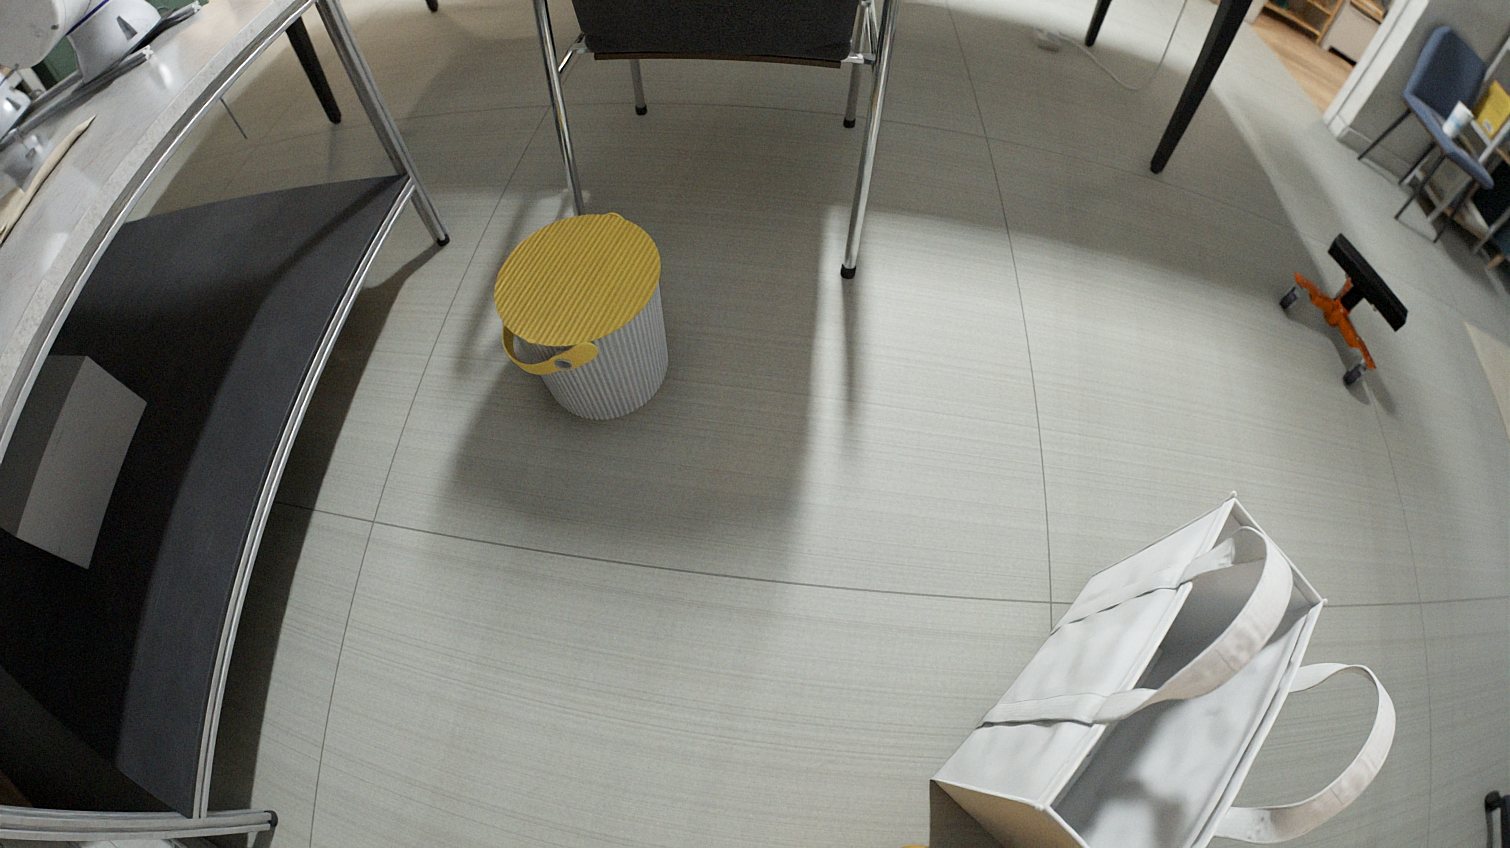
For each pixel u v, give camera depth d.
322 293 0.914
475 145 1.405
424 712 0.844
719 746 0.836
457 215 1.289
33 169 0.474
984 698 0.857
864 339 1.126
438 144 1.420
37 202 0.414
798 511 0.987
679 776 0.817
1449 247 1.471
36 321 0.337
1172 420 1.058
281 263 0.955
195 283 0.954
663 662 0.888
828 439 1.040
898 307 1.158
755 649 0.896
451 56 1.644
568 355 0.834
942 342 1.125
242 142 1.554
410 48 1.706
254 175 1.450
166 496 0.750
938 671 0.877
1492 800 0.569
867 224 1.253
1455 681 0.758
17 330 0.313
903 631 0.904
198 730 0.600
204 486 0.758
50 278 0.346
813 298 1.166
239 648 0.866
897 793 0.802
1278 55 2.014
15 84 0.824
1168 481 1.003
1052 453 1.028
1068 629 0.798
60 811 0.335
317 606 0.908
